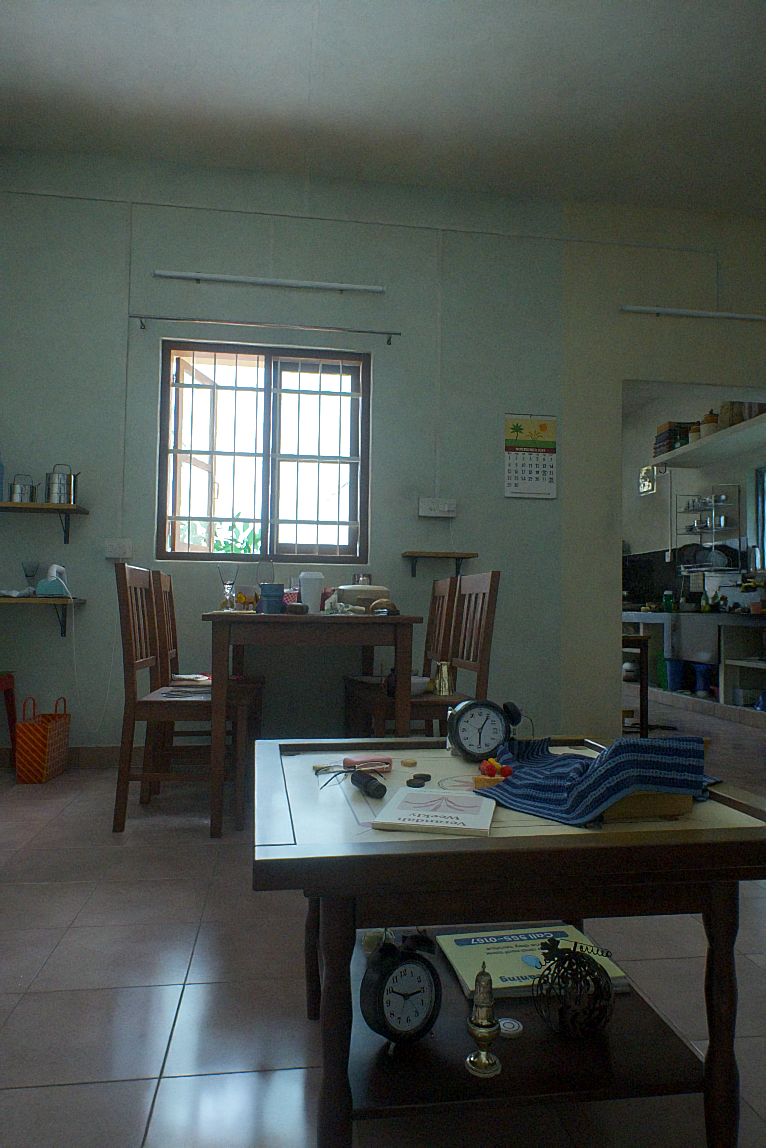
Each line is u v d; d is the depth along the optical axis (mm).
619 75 3108
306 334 3816
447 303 3926
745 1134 1109
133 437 3674
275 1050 1304
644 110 3322
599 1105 1170
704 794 1151
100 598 3620
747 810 1060
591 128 3451
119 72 3132
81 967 1593
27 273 3638
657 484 7760
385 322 3876
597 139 3530
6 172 3645
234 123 3451
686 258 4128
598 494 3997
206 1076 1229
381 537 3824
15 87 3231
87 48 3000
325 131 3500
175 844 2428
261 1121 1123
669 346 4091
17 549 3577
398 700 2599
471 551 3887
